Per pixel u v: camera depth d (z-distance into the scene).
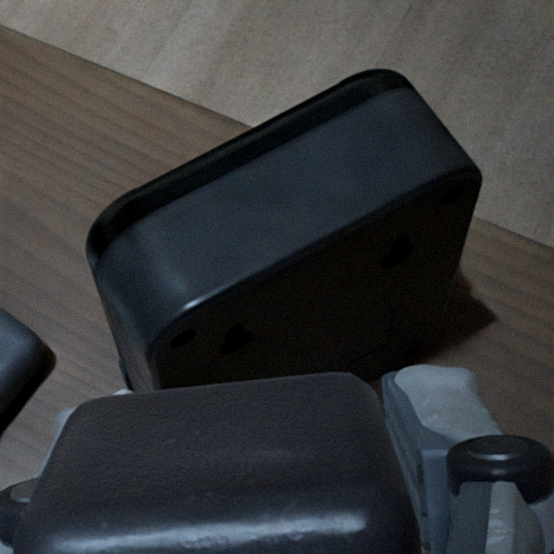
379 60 1.434
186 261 0.245
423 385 0.175
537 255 0.345
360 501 0.066
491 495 0.138
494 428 0.158
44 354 0.344
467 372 0.179
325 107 0.255
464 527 0.131
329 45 1.452
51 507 0.071
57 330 0.357
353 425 0.077
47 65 0.397
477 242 0.349
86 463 0.077
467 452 0.148
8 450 0.344
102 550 0.068
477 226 0.351
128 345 0.272
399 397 0.175
